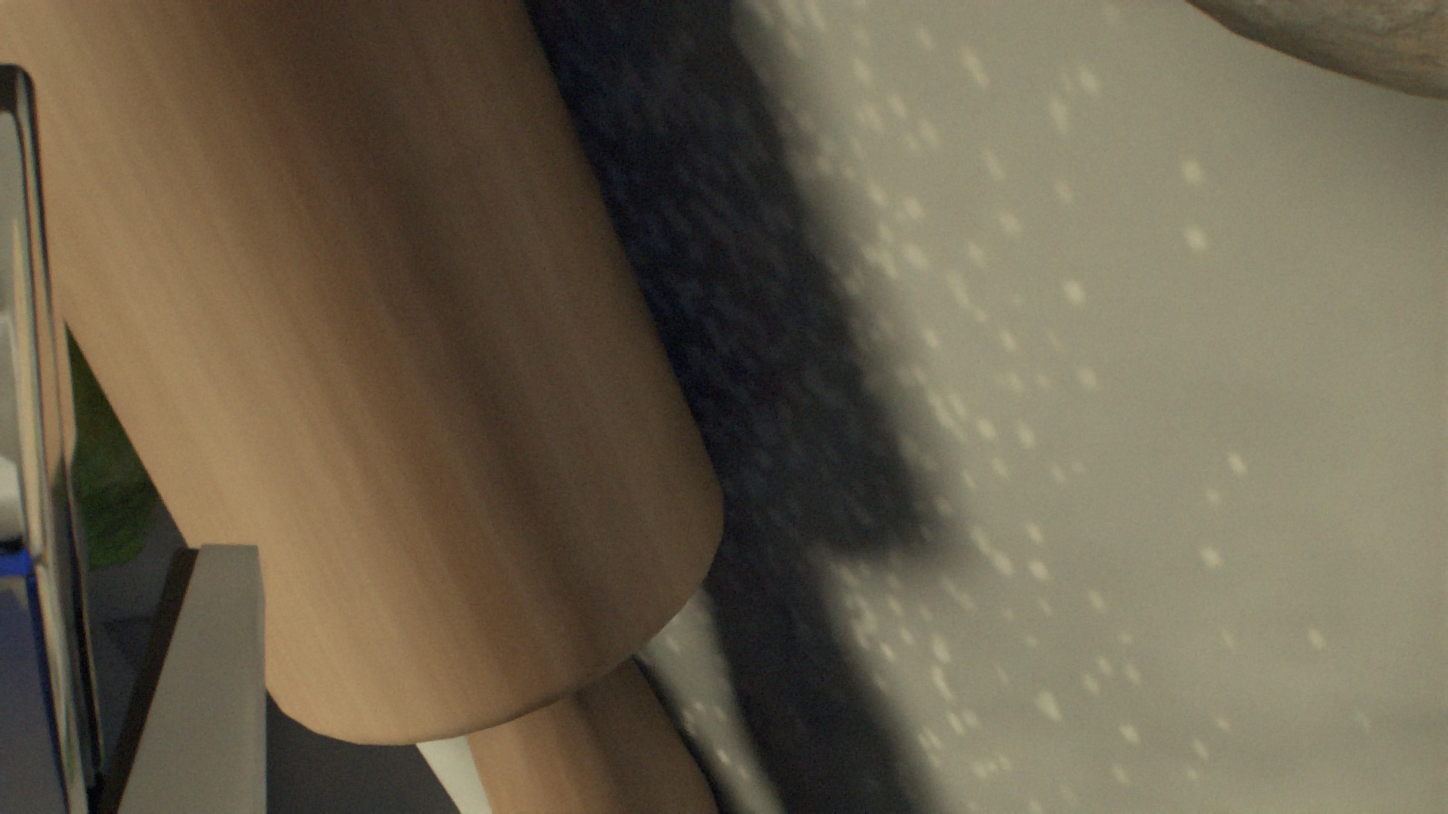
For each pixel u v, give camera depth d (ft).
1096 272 1.001
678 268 1.106
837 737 1.252
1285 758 1.117
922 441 1.101
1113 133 0.957
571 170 1.013
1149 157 0.956
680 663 1.274
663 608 1.071
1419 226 0.919
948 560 1.139
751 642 1.239
